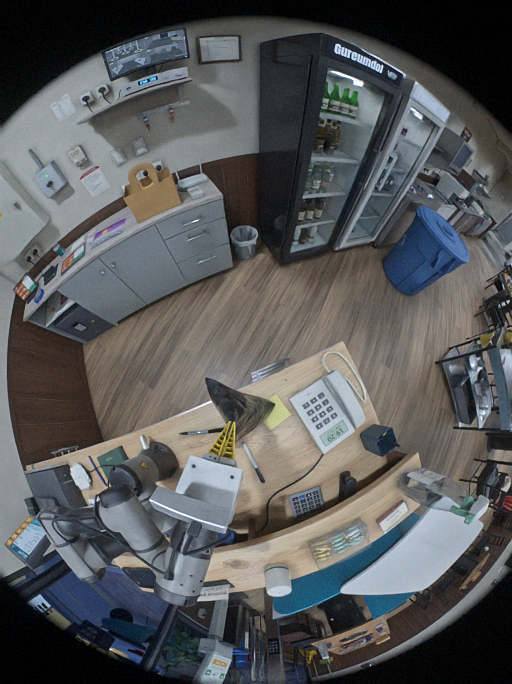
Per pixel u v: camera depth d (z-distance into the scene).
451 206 1.125
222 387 0.456
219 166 0.949
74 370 1.349
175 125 0.517
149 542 0.163
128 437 0.514
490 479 0.687
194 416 0.534
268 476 0.492
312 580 0.598
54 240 0.742
